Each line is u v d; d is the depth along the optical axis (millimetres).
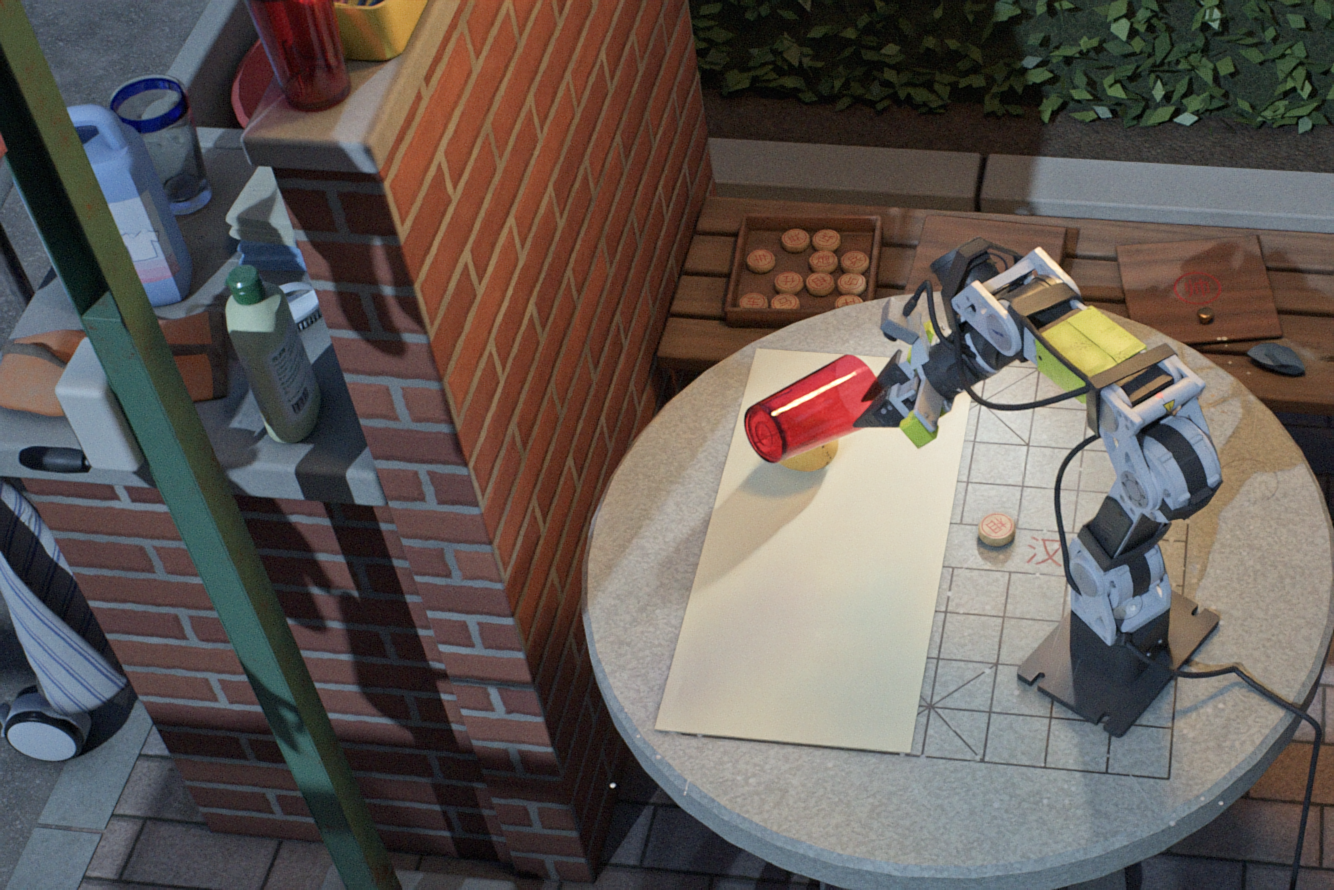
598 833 2816
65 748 2944
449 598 2372
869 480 2297
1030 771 2043
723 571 2221
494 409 2263
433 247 2047
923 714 2093
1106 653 2078
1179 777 2032
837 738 2075
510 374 2307
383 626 2465
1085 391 1818
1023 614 2170
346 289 2019
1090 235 2980
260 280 2138
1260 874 2785
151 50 4081
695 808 2064
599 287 2623
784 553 2234
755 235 3001
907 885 1993
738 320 2873
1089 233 2983
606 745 2822
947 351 2012
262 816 2836
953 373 2002
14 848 2890
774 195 3609
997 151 3647
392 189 1933
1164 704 2089
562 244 2458
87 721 2961
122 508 2363
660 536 2260
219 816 2852
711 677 2130
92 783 2953
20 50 1659
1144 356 1835
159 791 2942
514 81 2246
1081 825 2001
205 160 2582
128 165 2265
